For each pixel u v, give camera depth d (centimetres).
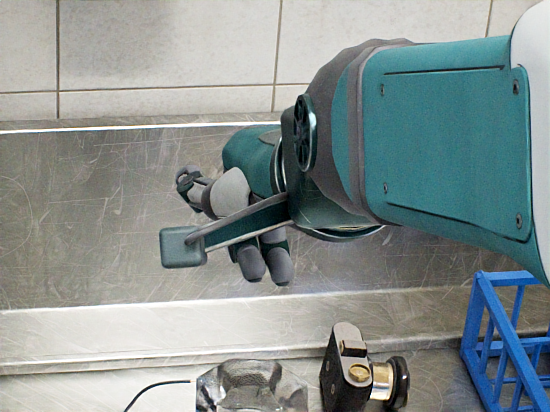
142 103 132.2
